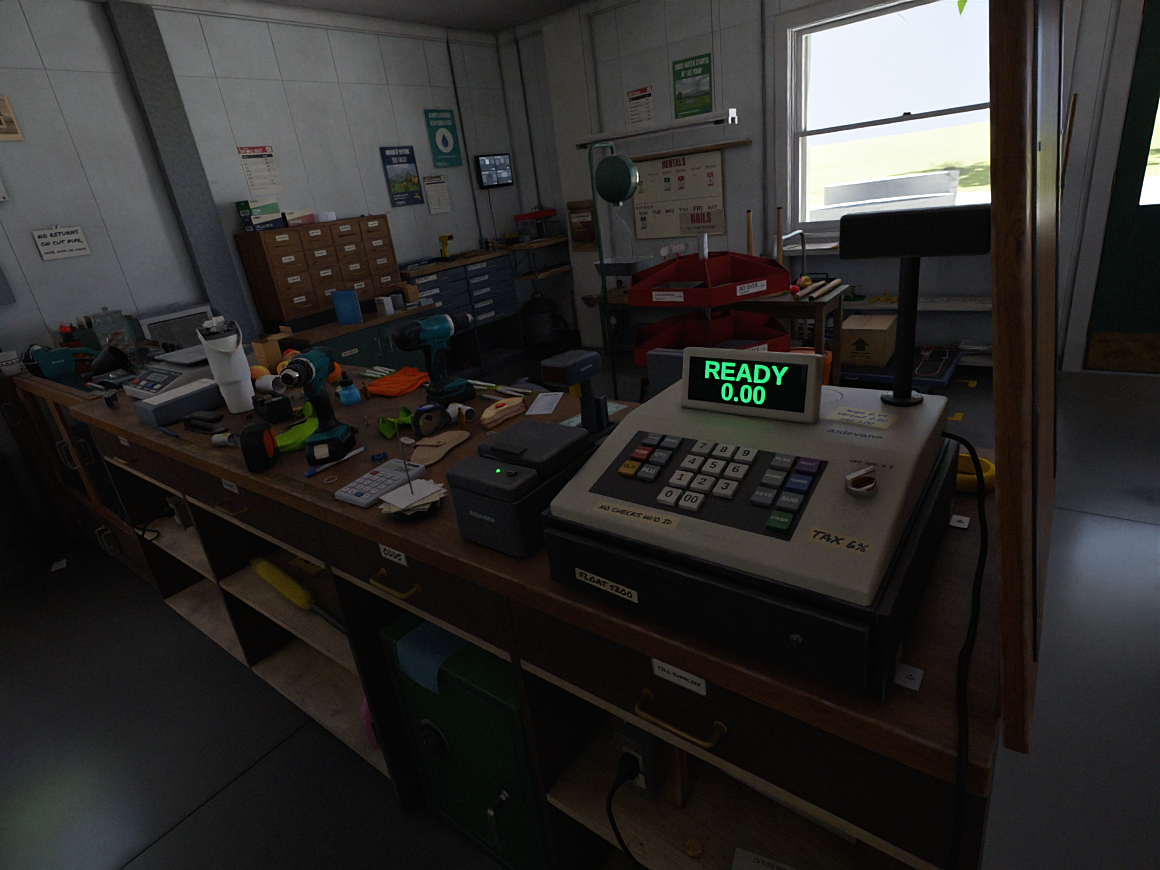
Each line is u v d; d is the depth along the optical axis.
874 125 3.852
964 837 0.589
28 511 2.975
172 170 3.441
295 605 1.677
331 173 4.246
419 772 1.463
